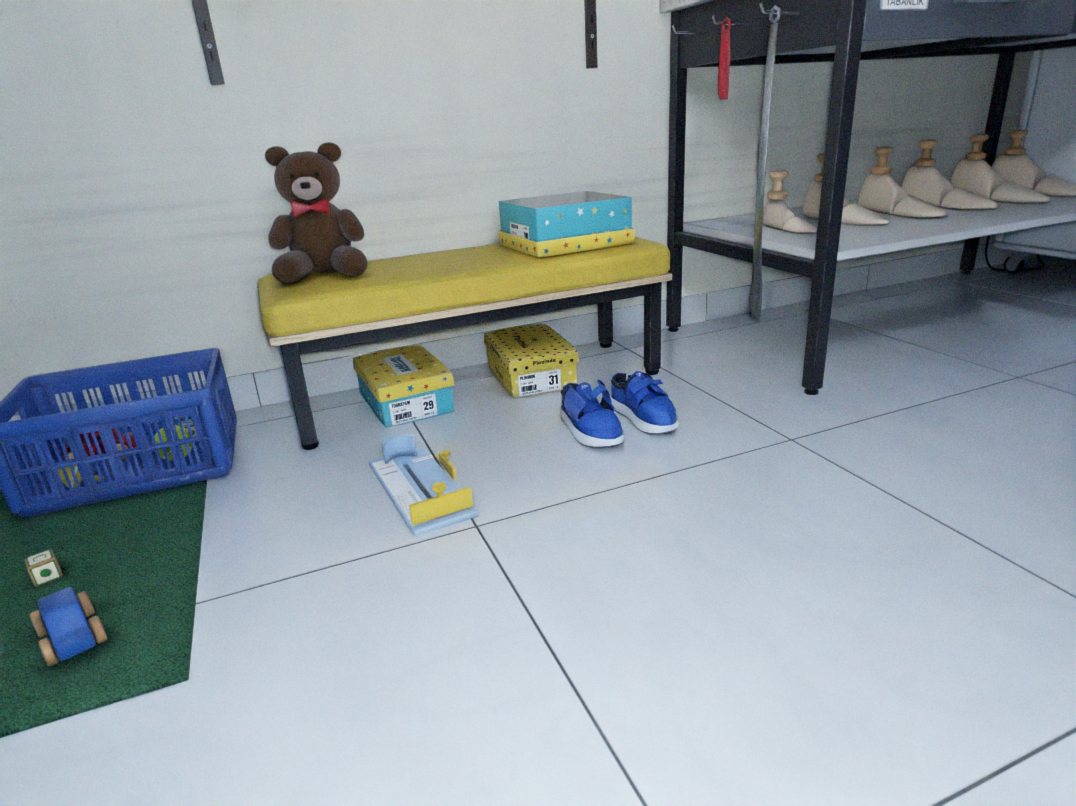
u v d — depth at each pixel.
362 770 0.647
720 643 0.771
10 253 1.261
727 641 0.773
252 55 1.299
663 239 1.785
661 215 1.758
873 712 0.673
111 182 1.283
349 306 1.217
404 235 1.525
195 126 1.303
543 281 1.345
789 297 2.005
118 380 1.314
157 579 0.939
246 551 0.999
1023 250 2.090
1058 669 0.708
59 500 1.118
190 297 1.402
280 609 0.873
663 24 1.586
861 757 0.628
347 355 1.569
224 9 1.258
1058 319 1.742
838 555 0.905
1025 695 0.680
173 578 0.938
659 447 1.224
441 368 1.416
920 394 1.367
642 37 1.578
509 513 1.051
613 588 0.871
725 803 0.595
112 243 1.317
